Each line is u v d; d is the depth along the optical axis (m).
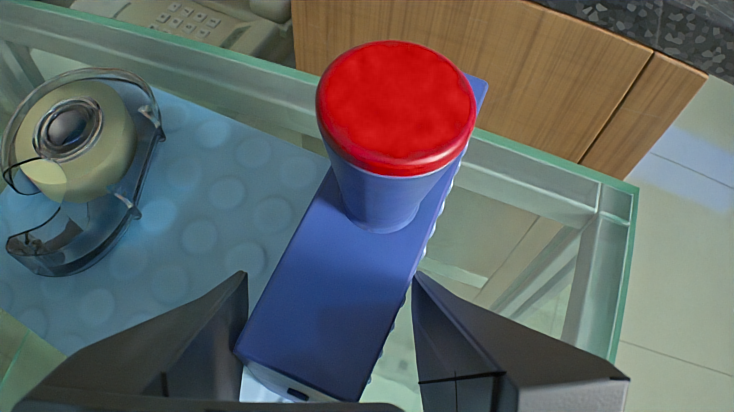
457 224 0.396
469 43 0.242
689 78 0.205
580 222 0.257
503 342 0.096
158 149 0.237
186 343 0.094
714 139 1.509
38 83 0.385
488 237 0.395
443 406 0.114
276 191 0.230
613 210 0.246
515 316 0.396
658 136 0.242
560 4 0.204
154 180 0.230
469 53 0.248
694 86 0.207
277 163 0.236
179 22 0.539
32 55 0.562
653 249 1.315
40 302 0.200
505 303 0.392
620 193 0.250
